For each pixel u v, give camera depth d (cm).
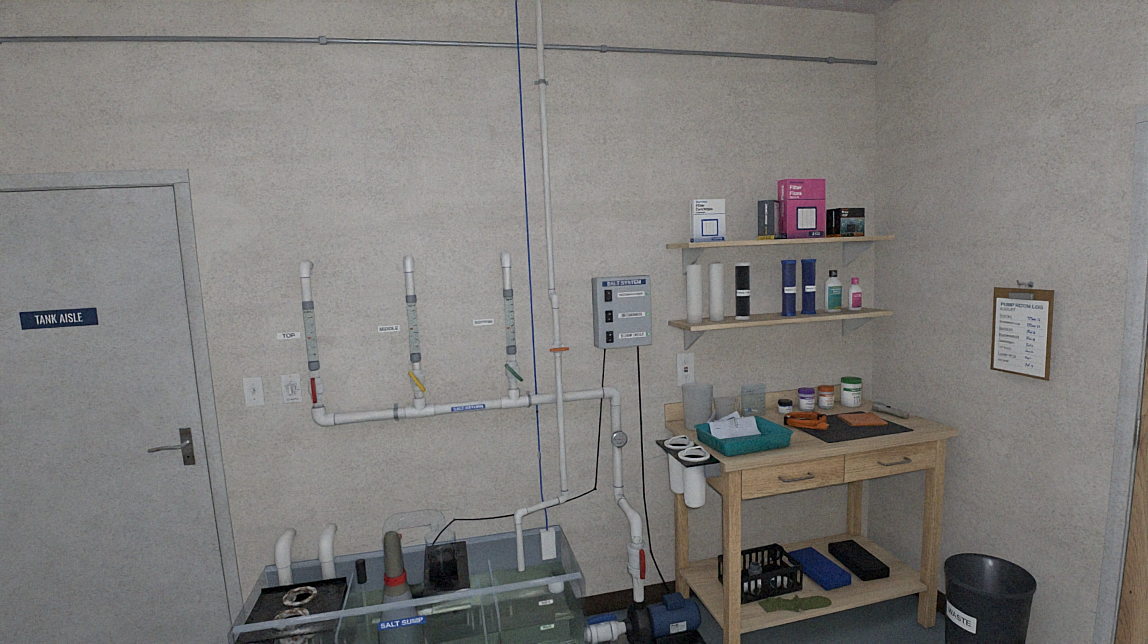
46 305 201.4
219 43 205.1
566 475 238.5
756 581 236.1
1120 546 177.1
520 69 231.0
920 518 261.0
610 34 237.7
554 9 231.4
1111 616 180.4
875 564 250.3
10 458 203.7
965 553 220.2
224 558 224.1
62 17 192.5
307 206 218.4
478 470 245.2
